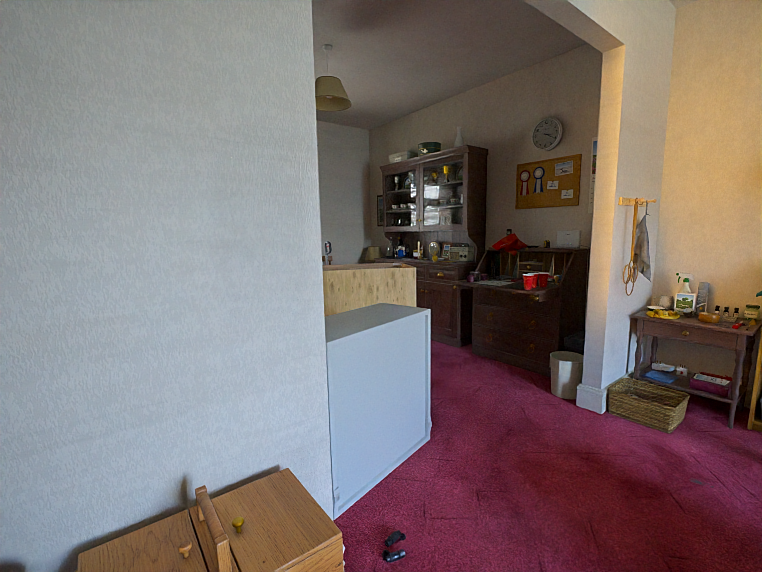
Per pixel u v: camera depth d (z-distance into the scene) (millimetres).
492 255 3589
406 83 3660
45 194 666
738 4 2223
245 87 856
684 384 2372
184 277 821
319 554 734
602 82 2155
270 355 964
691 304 2405
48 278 681
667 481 1711
